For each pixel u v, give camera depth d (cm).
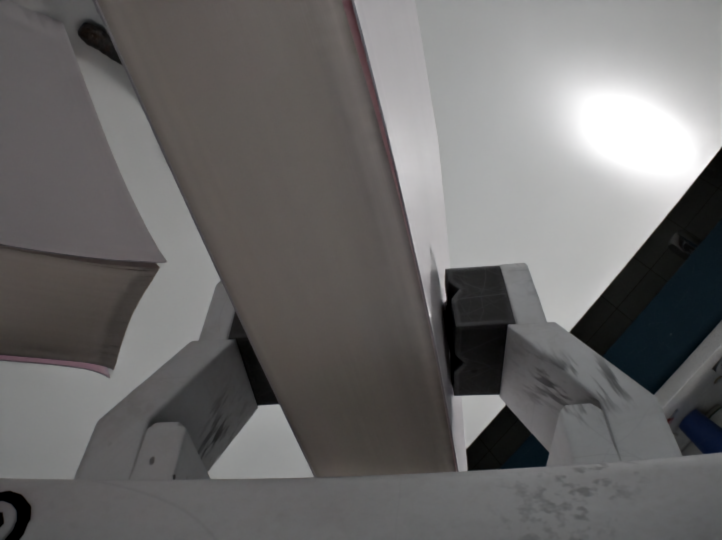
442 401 8.1
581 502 5.6
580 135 45.0
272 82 5.6
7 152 11.2
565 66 39.6
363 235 6.5
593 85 42.3
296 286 7.1
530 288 9.5
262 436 47.3
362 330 7.4
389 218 6.4
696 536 5.2
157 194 30.1
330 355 7.7
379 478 6.2
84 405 35.8
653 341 110.5
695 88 49.5
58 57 18.6
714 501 5.4
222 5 5.2
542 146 43.4
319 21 5.2
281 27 5.3
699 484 5.6
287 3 5.1
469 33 33.9
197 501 6.0
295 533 5.6
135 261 10.1
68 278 9.6
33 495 6.2
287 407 8.4
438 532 5.5
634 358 112.0
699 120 53.0
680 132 52.4
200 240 33.1
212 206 6.5
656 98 47.3
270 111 5.8
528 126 41.3
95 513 5.9
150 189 29.7
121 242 10.5
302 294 7.1
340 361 7.8
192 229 32.4
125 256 10.1
